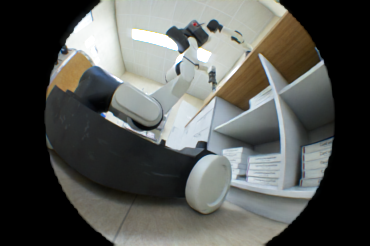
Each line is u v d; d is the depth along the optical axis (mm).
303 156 187
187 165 268
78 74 503
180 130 3069
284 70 468
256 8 856
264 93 512
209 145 787
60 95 101
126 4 1096
